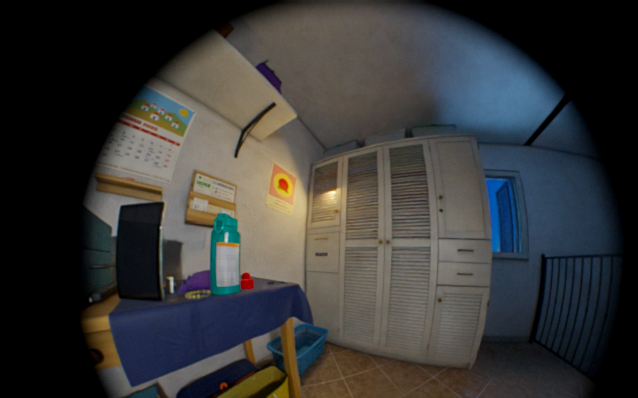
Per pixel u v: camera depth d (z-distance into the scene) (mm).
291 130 992
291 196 1137
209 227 576
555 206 764
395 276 1043
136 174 222
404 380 826
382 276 1073
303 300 567
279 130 877
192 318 215
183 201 434
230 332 298
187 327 203
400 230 1020
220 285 305
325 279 1285
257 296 387
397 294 1040
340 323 1232
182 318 196
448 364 902
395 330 1038
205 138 441
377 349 1096
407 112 940
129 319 104
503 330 1065
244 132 627
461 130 990
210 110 400
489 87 478
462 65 407
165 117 234
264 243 934
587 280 594
